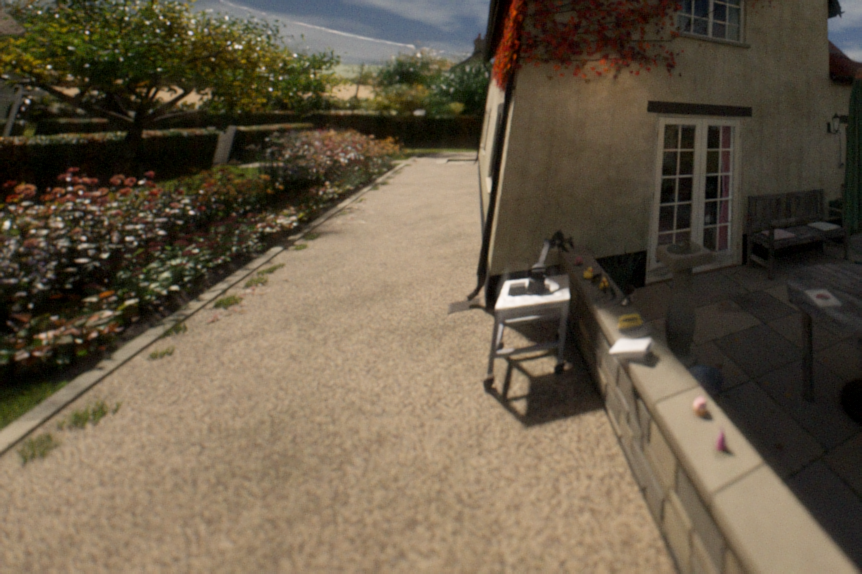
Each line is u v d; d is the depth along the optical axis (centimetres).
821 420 247.7
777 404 260.6
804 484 202.9
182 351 275.7
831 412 254.9
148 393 232.6
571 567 152.7
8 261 272.9
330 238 538.8
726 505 134.6
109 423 207.4
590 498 181.3
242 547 152.4
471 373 266.7
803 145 612.4
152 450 193.3
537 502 178.4
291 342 293.8
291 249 489.0
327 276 414.5
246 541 154.8
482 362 279.1
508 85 406.8
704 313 381.6
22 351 231.2
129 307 299.4
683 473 161.1
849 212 278.9
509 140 385.2
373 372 263.7
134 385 238.4
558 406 239.0
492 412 232.1
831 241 578.3
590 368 273.6
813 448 225.9
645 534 166.3
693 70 518.2
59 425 202.0
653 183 466.7
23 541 140.7
